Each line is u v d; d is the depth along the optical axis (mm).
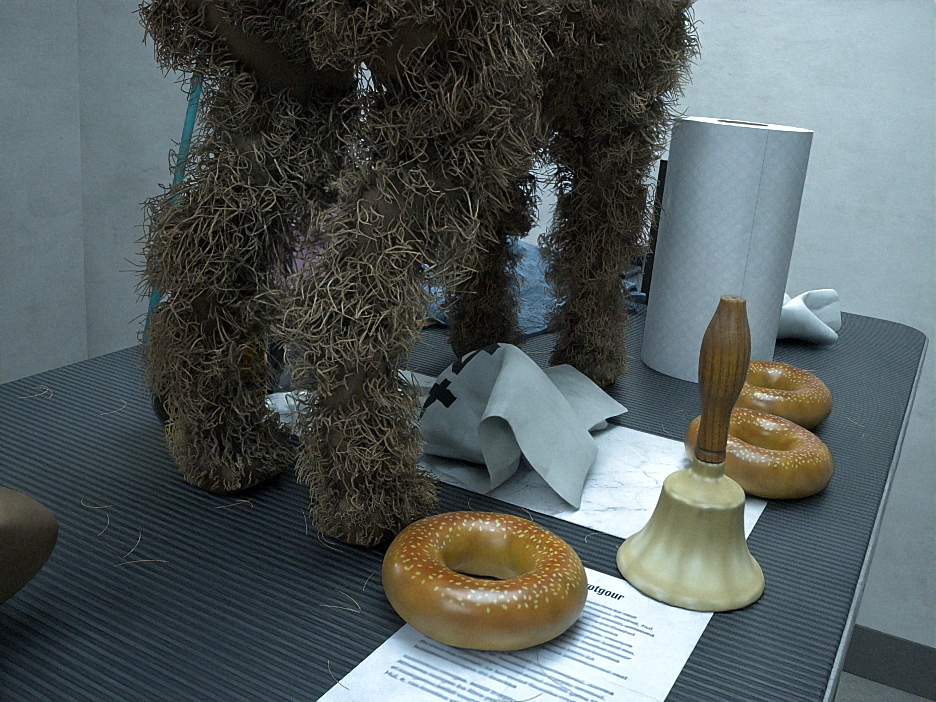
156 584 469
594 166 716
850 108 1628
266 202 512
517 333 869
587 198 731
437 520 488
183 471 562
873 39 1585
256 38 490
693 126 809
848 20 1597
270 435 566
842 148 1649
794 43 1648
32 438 621
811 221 1703
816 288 1725
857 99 1619
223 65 507
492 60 488
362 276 457
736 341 472
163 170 2446
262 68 508
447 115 450
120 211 2557
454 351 848
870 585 1798
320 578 489
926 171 1592
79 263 2663
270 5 480
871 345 1035
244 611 454
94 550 495
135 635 428
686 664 442
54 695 383
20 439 618
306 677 410
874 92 1603
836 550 564
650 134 704
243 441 547
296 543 521
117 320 2662
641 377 857
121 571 478
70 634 424
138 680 398
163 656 415
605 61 690
